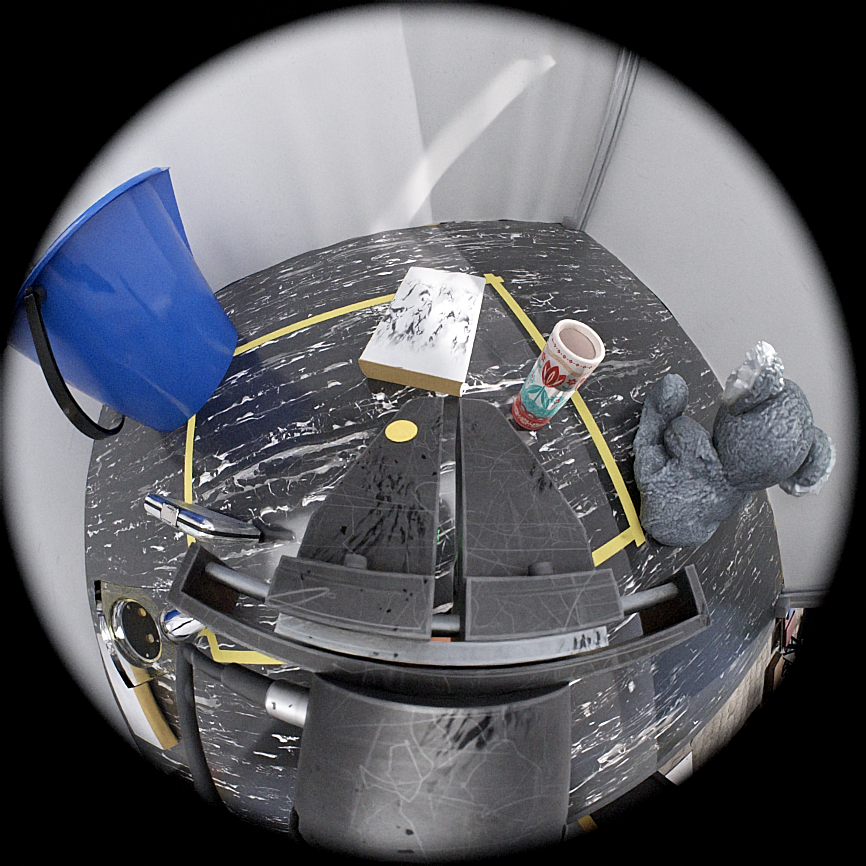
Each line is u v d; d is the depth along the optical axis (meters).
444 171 0.321
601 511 0.211
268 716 0.124
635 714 0.110
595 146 0.252
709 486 0.133
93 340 0.093
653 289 0.362
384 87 0.151
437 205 0.388
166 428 0.238
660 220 0.260
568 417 0.250
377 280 0.339
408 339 0.252
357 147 0.241
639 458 0.209
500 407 0.254
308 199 0.296
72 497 0.165
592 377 0.271
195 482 0.222
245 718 0.117
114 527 0.186
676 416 0.207
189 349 0.208
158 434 0.246
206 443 0.241
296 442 0.241
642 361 0.285
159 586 0.167
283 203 0.287
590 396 0.260
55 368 0.057
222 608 0.053
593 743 0.103
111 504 0.199
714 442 0.135
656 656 0.140
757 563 0.152
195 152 0.127
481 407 0.098
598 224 0.404
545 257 0.377
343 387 0.265
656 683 0.123
